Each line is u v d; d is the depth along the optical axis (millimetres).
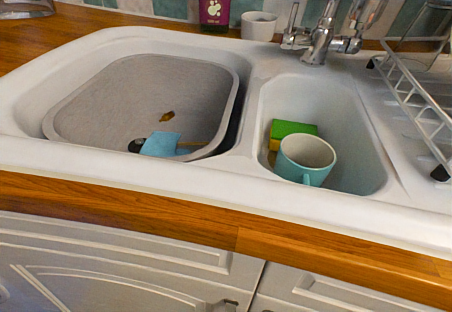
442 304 239
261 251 252
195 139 601
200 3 613
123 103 580
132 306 554
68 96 440
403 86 466
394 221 247
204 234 253
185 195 266
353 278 246
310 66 519
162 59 594
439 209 273
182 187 266
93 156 283
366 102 424
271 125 537
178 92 638
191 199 265
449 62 536
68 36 577
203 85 613
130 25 663
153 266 391
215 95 615
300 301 361
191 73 601
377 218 249
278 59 547
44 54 461
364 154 367
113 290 504
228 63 592
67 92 480
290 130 501
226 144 590
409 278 226
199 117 667
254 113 402
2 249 442
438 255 241
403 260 235
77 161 283
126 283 470
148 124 636
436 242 241
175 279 409
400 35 651
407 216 248
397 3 612
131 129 615
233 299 414
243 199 259
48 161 285
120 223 271
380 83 474
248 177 270
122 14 723
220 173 272
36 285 569
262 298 386
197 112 662
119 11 735
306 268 254
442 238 243
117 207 256
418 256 239
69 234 363
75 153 285
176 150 564
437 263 236
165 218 249
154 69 609
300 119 545
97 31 564
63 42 551
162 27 671
